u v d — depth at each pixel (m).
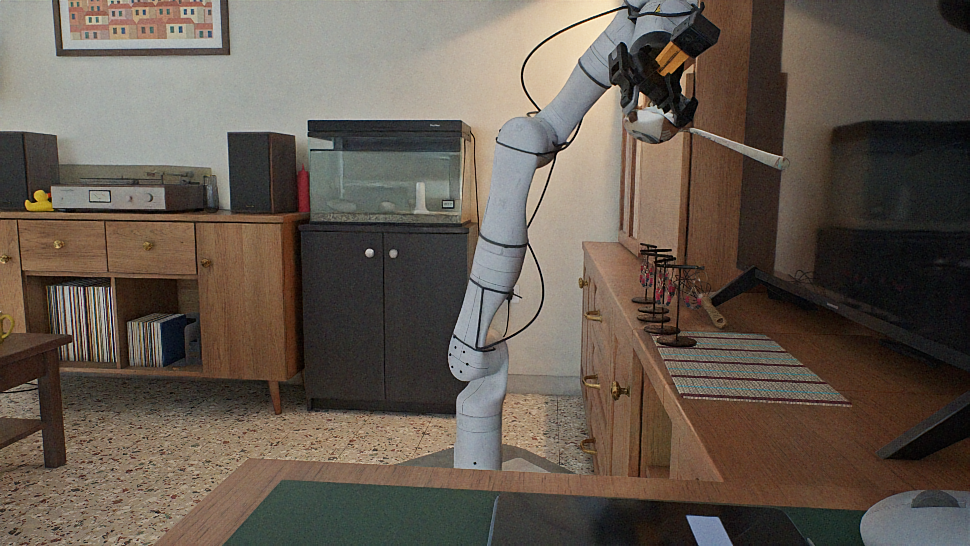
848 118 0.883
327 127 2.531
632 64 0.856
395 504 0.359
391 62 2.803
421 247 2.529
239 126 2.902
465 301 1.237
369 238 2.544
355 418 2.605
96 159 2.986
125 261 2.535
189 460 2.197
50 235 2.550
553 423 2.570
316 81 2.844
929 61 0.696
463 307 1.242
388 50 2.797
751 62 1.317
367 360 2.611
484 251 1.181
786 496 0.374
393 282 2.558
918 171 0.712
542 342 2.903
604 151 2.768
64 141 2.988
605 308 1.764
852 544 0.323
